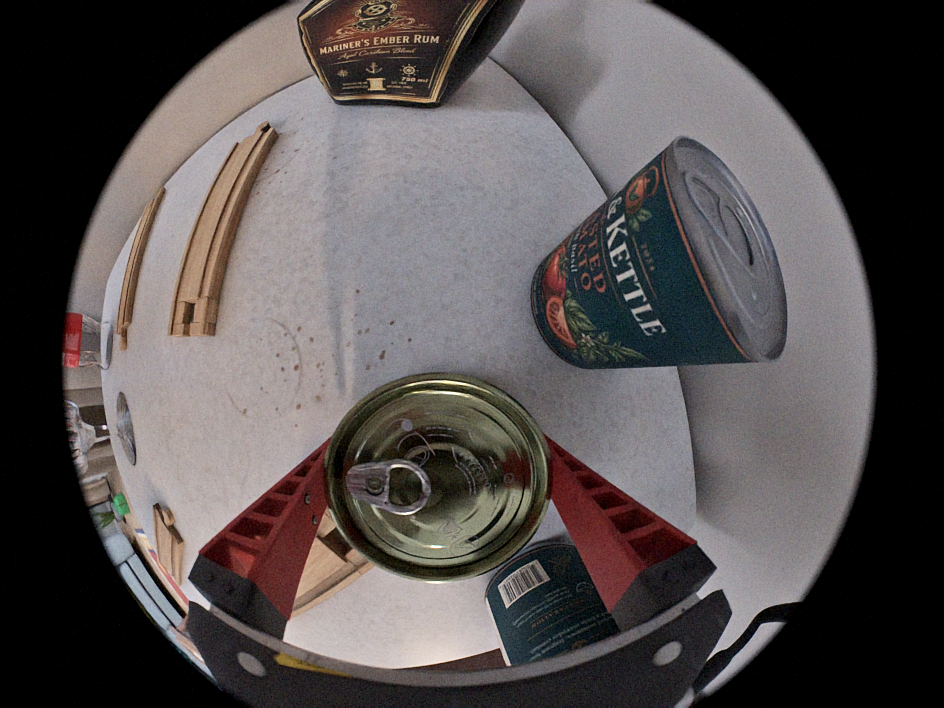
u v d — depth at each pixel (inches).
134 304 3.70
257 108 4.42
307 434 4.78
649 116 3.60
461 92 5.46
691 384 6.37
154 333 4.03
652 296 2.36
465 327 5.28
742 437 4.74
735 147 1.97
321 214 4.91
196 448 4.28
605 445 5.65
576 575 4.00
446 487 3.71
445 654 4.94
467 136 5.42
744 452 4.68
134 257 3.17
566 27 2.50
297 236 4.82
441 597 5.03
